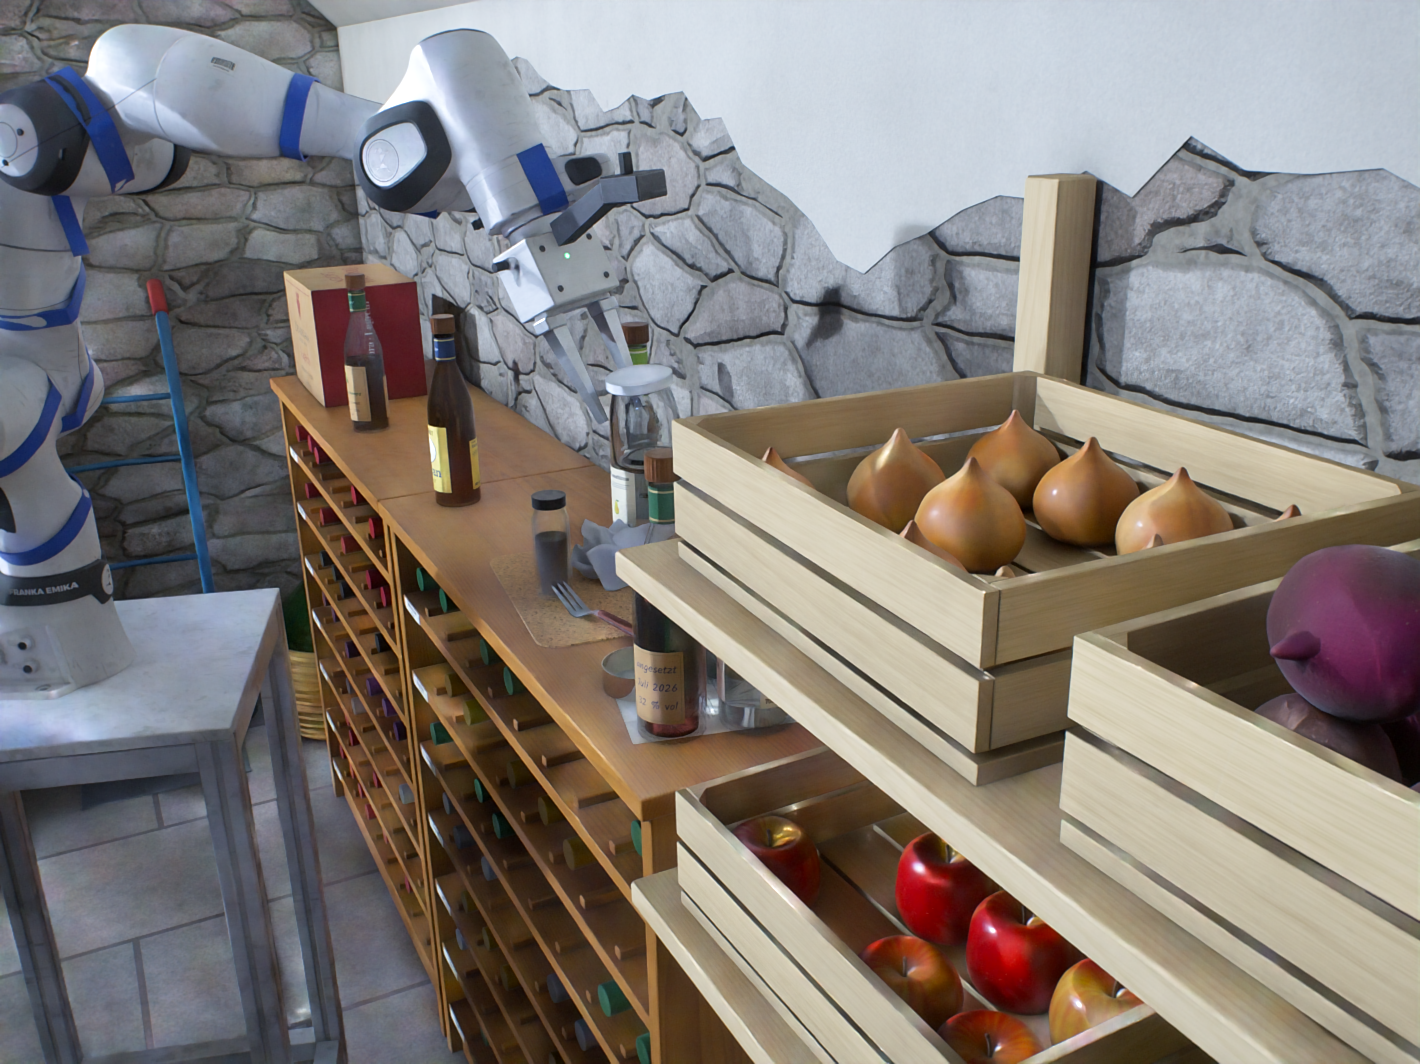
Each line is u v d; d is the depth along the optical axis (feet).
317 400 8.059
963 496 2.620
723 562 2.681
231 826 4.810
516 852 5.544
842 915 3.079
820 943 2.566
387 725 7.520
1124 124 3.067
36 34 9.246
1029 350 3.294
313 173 10.390
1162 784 1.616
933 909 2.906
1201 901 1.583
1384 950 1.359
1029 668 1.936
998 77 3.431
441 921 6.875
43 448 4.661
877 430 3.021
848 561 2.194
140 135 4.228
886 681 2.143
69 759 4.591
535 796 5.202
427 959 7.420
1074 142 3.224
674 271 5.435
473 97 3.682
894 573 2.063
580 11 5.829
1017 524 2.628
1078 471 2.757
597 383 6.461
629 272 5.861
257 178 10.209
